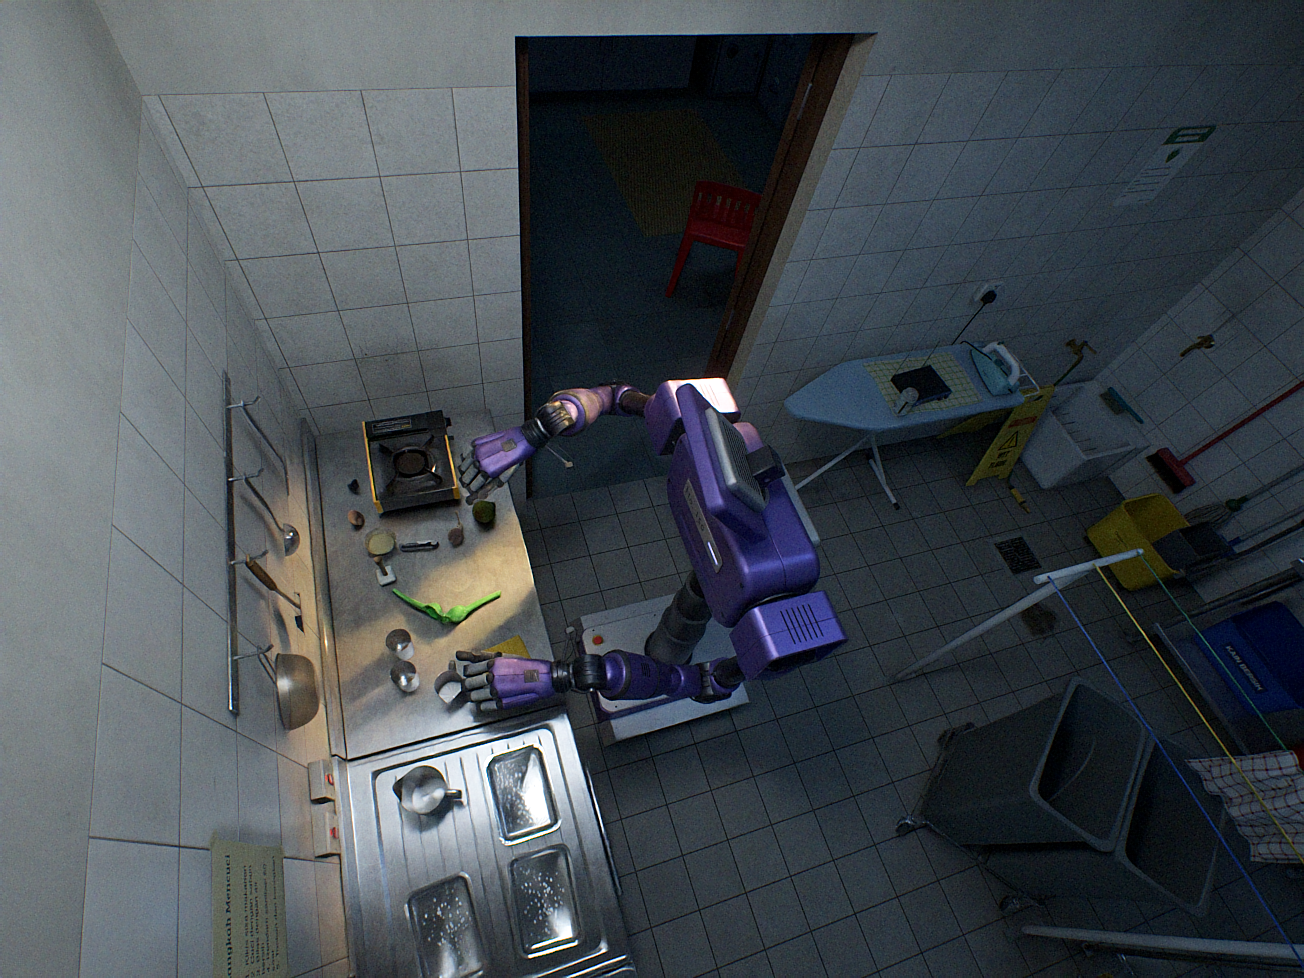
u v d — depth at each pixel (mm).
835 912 2522
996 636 3218
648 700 2567
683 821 2620
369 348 2048
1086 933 2264
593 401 2020
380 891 1618
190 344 1292
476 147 1603
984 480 3714
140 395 1024
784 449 3444
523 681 1685
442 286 1927
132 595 874
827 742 2852
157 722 869
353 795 1718
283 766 1313
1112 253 2780
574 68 4906
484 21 1380
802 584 1550
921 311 2736
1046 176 2266
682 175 4830
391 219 1700
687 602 2126
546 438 1892
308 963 1223
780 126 5298
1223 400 3211
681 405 1421
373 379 2166
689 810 2644
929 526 3505
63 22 1032
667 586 3136
